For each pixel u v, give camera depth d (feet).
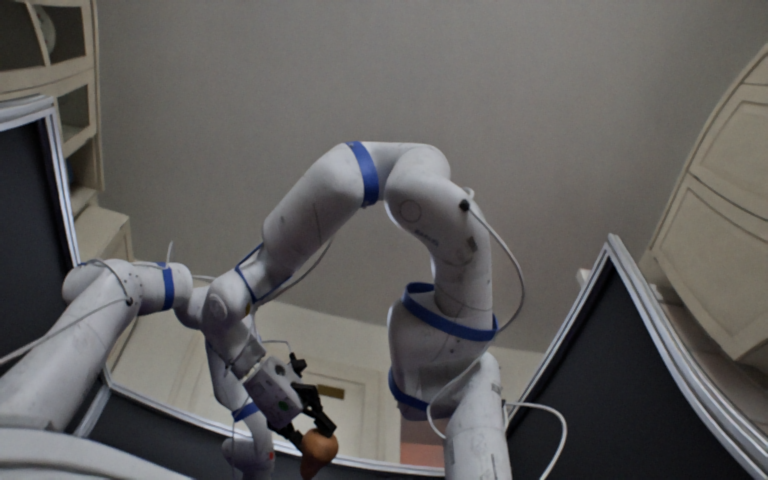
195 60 5.817
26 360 1.303
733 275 4.132
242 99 6.151
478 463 1.556
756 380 4.276
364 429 5.937
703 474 1.897
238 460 2.846
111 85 5.943
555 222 7.007
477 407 1.794
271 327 7.528
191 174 6.796
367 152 1.930
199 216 7.203
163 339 6.513
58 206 3.194
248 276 2.216
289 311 7.969
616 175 6.484
